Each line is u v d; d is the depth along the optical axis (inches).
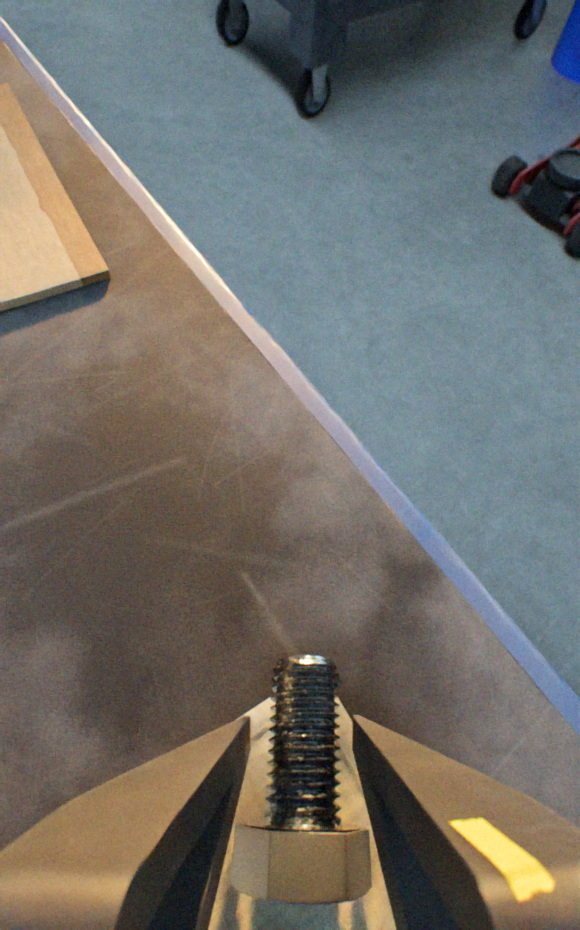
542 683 6.03
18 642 5.54
